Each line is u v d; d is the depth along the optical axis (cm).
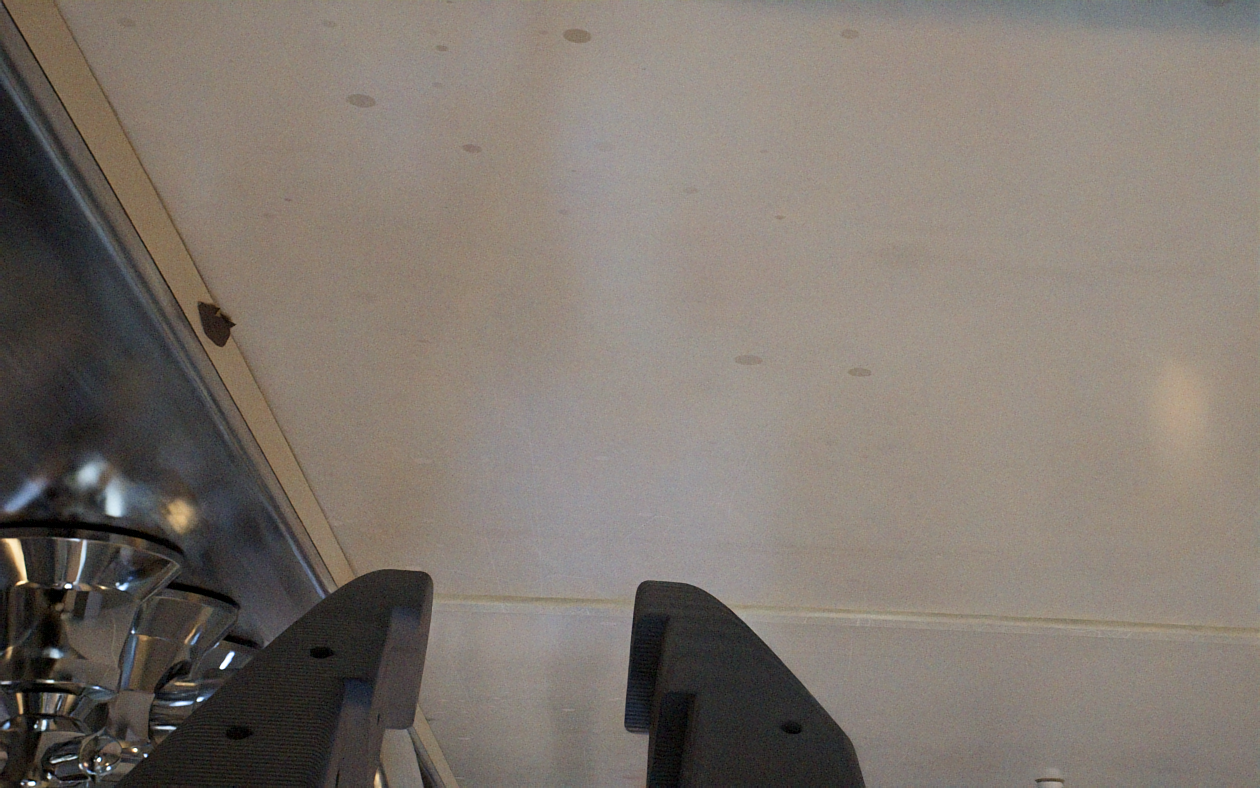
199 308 41.7
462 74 32.6
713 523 58.7
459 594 67.8
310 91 33.3
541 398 48.1
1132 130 34.0
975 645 74.5
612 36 31.2
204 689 62.0
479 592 67.6
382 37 31.5
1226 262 39.4
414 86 33.0
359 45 31.8
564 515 58.1
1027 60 31.7
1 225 35.8
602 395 47.8
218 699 12.9
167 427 46.6
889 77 32.3
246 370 46.1
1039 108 33.2
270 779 12.2
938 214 37.4
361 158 35.6
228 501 52.5
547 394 47.8
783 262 39.7
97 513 53.9
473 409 49.0
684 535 60.1
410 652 14.4
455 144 35.0
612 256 39.6
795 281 40.7
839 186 36.3
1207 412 48.2
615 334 43.8
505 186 36.6
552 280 40.9
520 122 34.1
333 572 62.9
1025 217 37.4
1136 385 46.4
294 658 13.3
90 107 33.5
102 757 53.2
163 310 39.9
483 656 77.8
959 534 59.4
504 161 35.6
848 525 58.7
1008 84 32.5
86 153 34.2
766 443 51.2
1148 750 96.5
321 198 37.3
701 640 14.2
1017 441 50.7
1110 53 31.5
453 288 41.4
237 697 12.9
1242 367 45.1
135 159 35.6
